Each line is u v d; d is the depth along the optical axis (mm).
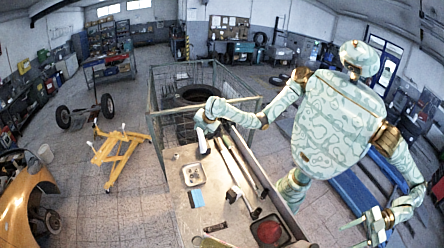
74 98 3003
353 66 382
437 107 1980
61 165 1462
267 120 758
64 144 1782
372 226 211
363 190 1424
